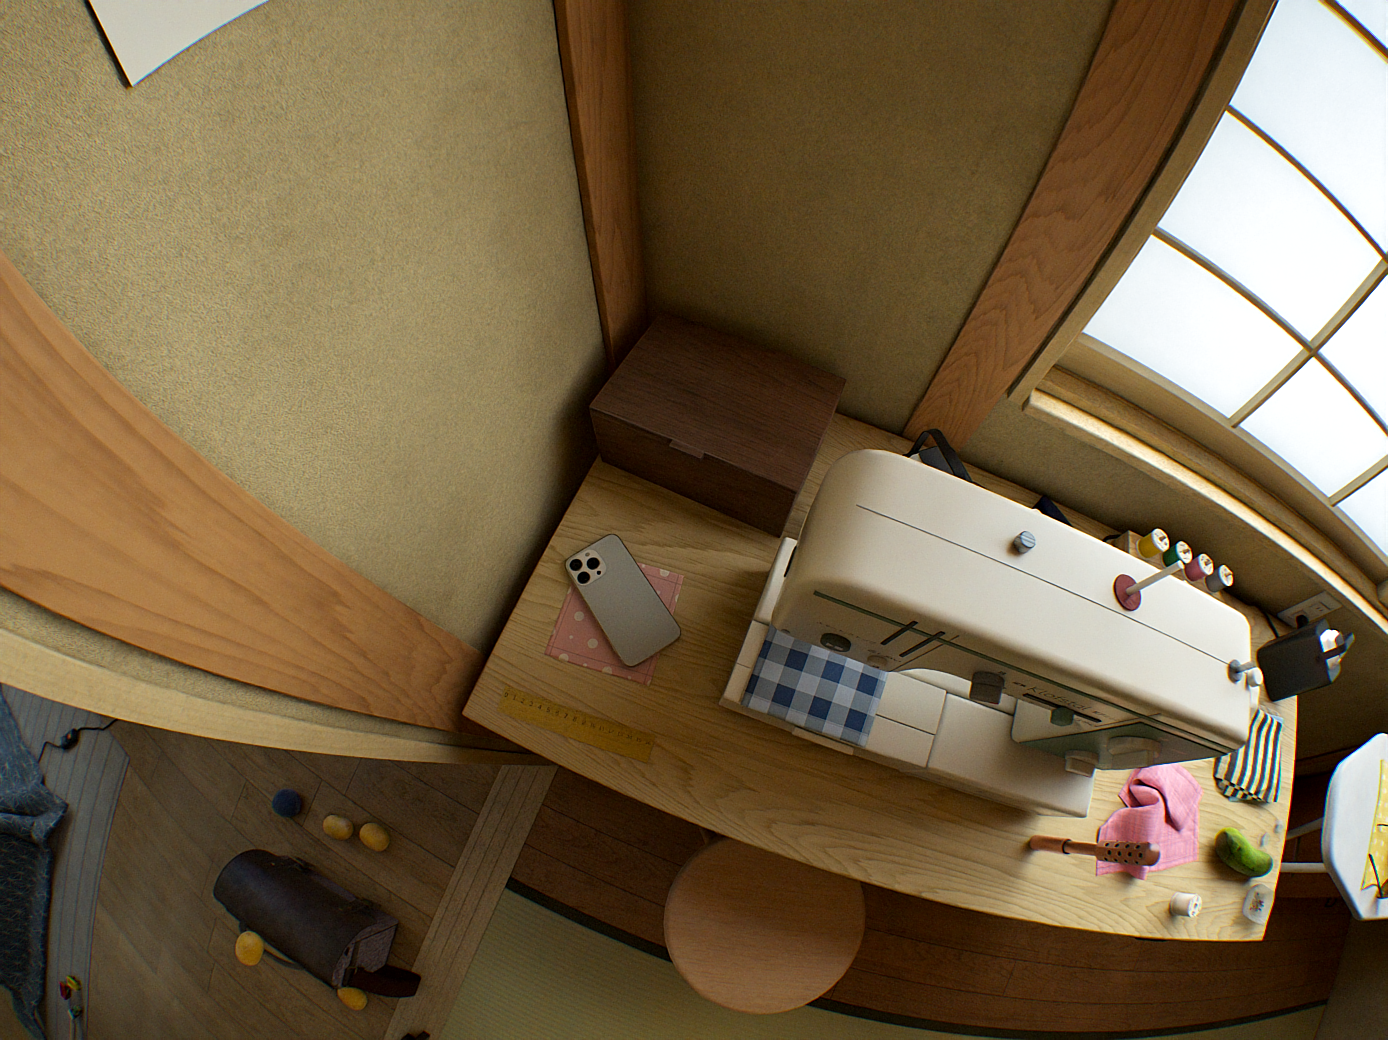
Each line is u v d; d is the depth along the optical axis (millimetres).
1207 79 164
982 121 306
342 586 318
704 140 423
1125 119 234
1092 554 286
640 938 995
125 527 154
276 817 1055
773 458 520
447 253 309
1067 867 443
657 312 664
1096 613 270
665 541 603
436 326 332
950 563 283
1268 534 450
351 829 1040
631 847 1082
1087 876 435
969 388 552
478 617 558
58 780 968
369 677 376
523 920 1003
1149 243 360
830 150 388
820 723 439
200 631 210
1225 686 246
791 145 398
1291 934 758
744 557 596
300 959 703
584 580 572
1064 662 259
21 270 72
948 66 279
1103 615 269
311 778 1108
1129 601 271
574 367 563
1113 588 277
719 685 537
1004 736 430
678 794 491
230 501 211
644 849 1081
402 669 420
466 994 915
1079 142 273
